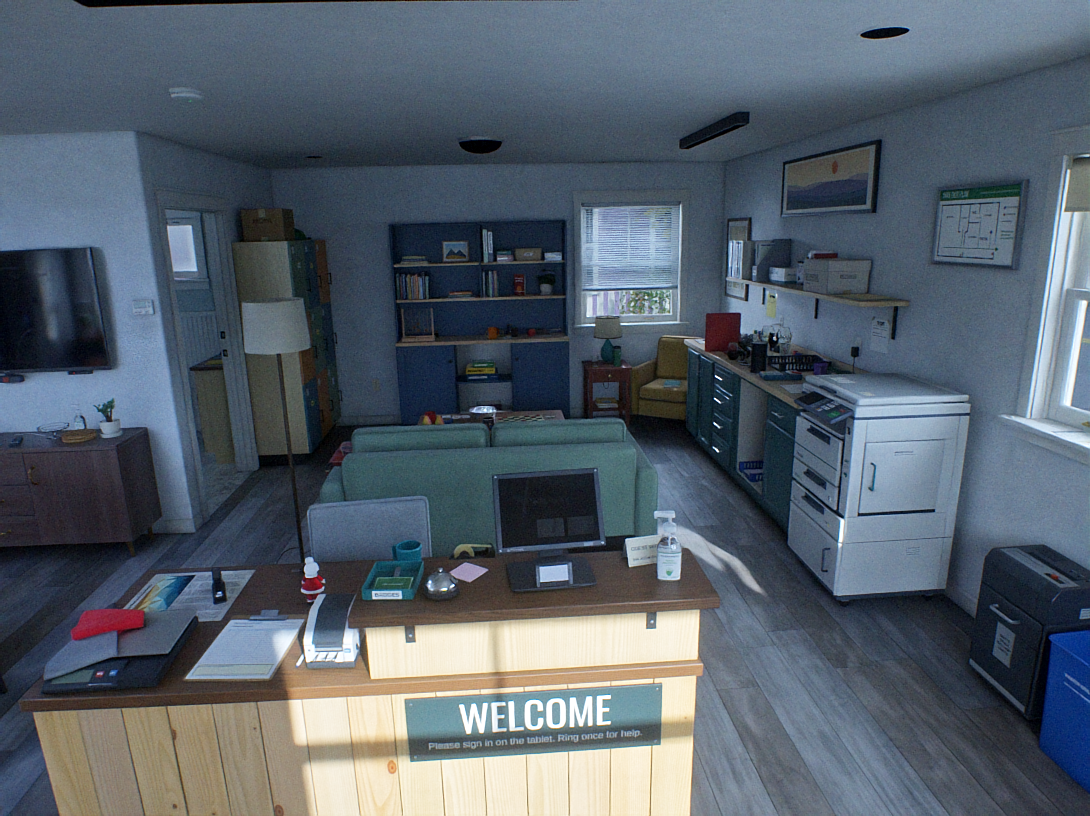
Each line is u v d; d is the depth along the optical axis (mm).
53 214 3962
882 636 3180
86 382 4210
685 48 2432
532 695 1778
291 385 5604
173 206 4354
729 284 6585
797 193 5041
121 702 1689
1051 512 2817
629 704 1805
